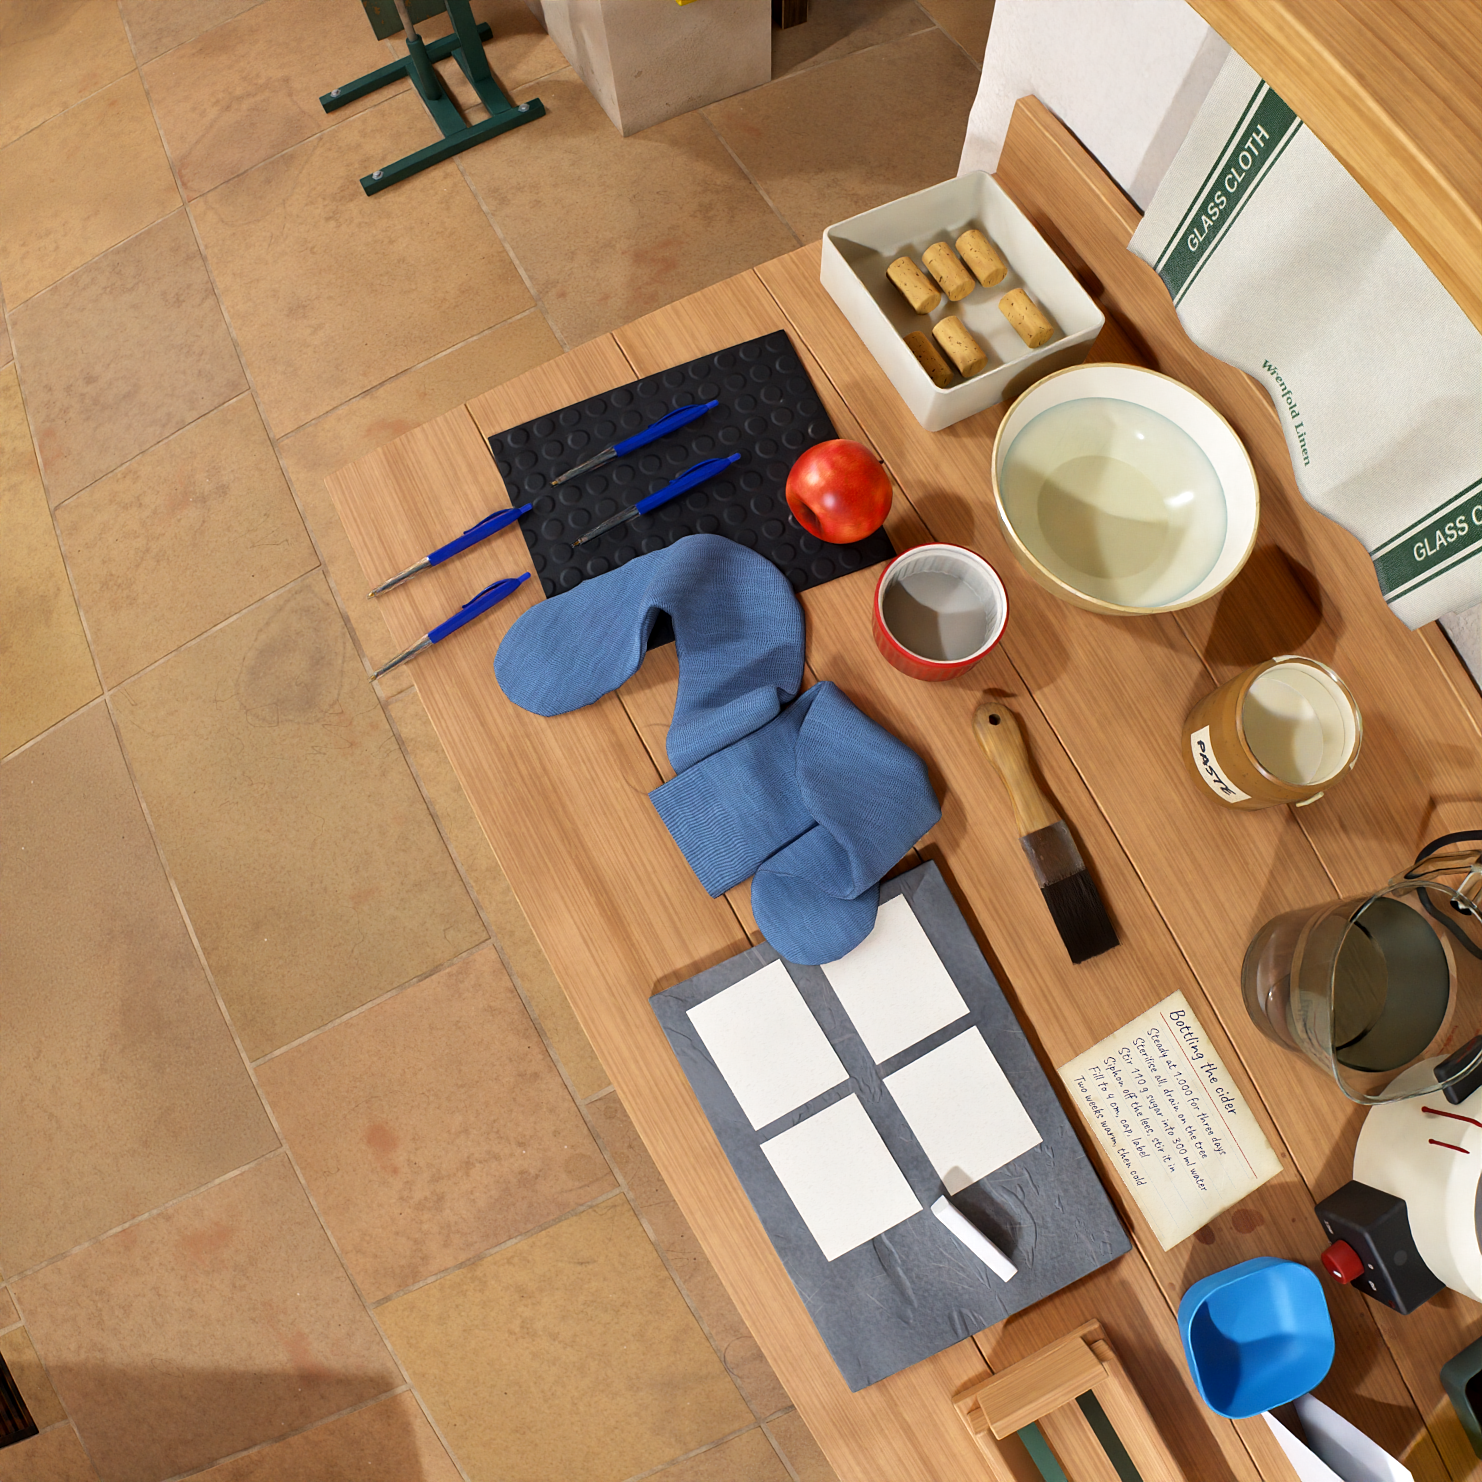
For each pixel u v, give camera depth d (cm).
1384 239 41.3
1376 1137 57.7
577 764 66.6
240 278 178.4
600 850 65.5
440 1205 145.7
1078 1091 62.0
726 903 64.8
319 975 152.7
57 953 153.7
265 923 154.3
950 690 67.2
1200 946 63.7
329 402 172.0
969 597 67.6
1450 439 43.3
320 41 191.5
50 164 187.8
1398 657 61.9
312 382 173.0
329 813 157.6
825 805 62.0
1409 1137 54.4
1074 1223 59.4
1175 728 66.5
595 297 174.9
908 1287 58.8
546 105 184.8
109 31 196.4
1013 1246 59.2
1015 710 66.9
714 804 64.4
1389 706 65.2
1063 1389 53.0
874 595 63.8
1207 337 55.7
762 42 173.4
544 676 66.8
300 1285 143.3
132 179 185.3
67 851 157.1
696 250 176.5
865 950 62.8
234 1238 144.7
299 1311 142.4
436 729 67.3
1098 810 65.5
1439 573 48.4
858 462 62.3
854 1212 59.7
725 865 64.2
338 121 186.0
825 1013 62.2
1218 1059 62.1
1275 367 54.4
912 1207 59.7
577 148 182.2
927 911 63.3
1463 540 45.7
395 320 175.1
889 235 71.8
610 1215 145.3
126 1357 140.5
